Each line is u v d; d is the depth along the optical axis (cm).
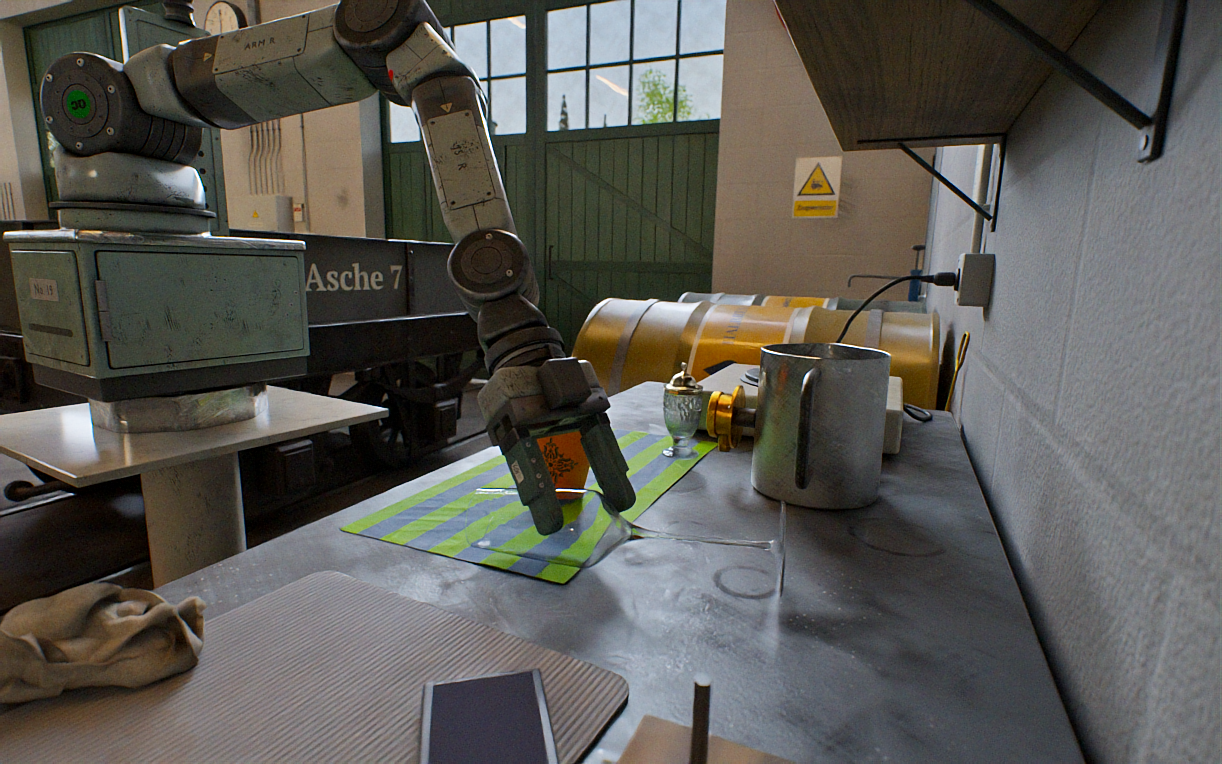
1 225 214.6
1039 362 58.1
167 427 76.6
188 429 77.4
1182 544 27.8
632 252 518.7
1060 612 44.1
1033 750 32.7
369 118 585.1
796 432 64.7
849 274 426.5
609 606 45.6
